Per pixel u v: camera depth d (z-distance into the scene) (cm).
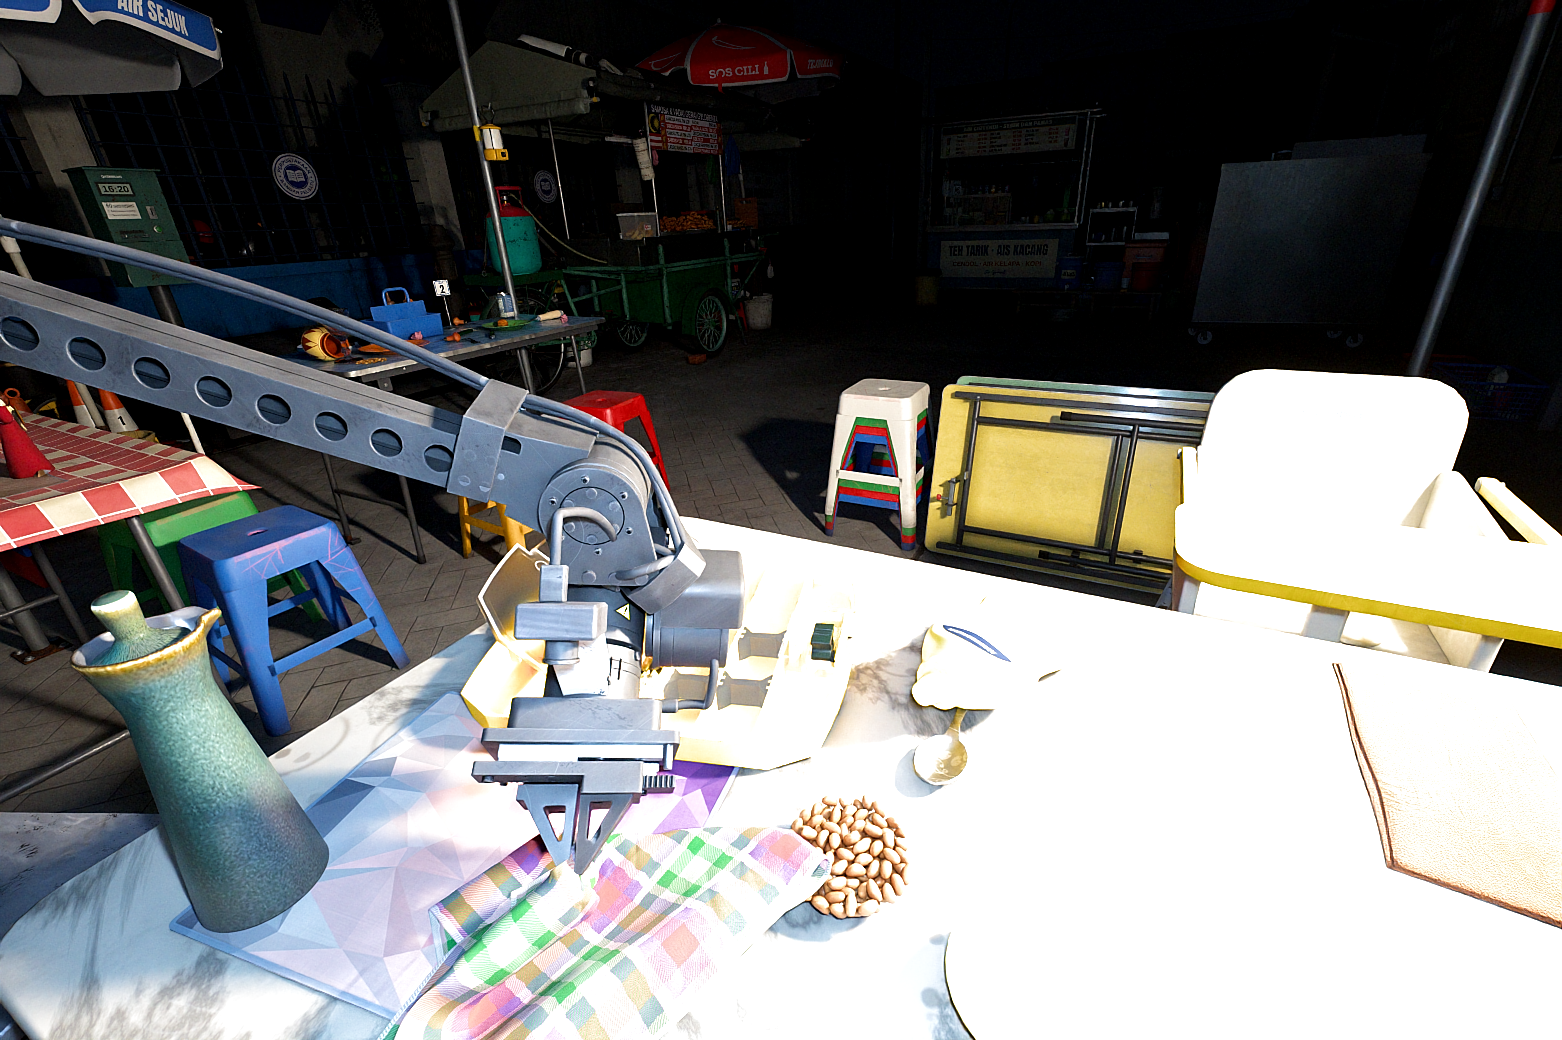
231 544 163.1
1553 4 151.5
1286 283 515.1
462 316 515.0
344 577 175.9
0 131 494.7
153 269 36.2
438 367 39.3
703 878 40.0
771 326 741.8
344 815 48.0
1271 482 114.4
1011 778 49.2
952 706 51.4
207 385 36.4
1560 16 401.8
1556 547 77.7
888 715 55.8
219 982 37.8
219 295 612.9
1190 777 48.6
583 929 39.2
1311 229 497.2
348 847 45.5
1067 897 40.6
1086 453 215.6
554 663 30.8
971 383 238.8
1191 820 45.3
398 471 36.6
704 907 37.1
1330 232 494.3
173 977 38.1
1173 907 39.8
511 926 34.1
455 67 952.9
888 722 55.0
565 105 399.0
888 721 55.1
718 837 42.8
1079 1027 33.8
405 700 59.8
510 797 49.0
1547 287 367.5
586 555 38.3
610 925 39.1
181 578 183.1
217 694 38.1
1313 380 106.3
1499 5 497.0
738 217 667.5
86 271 543.7
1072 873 42.0
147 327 33.8
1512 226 416.9
